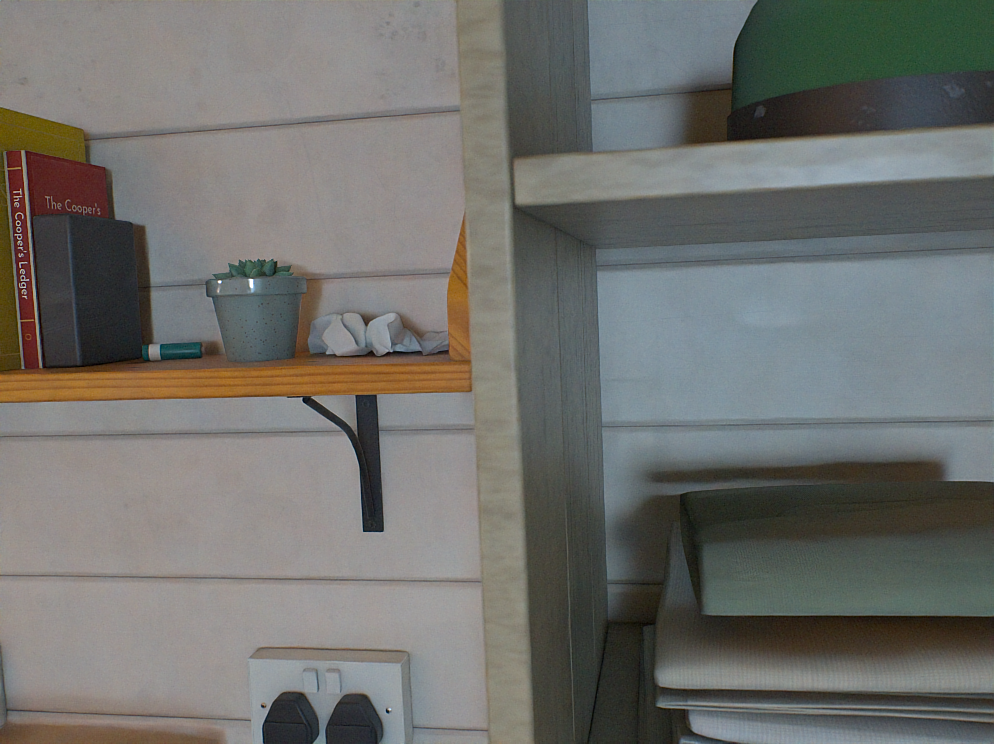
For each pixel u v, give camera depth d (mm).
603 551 802
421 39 828
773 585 468
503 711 396
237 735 920
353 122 846
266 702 875
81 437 925
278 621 902
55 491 933
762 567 477
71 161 825
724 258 801
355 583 886
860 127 474
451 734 881
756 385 802
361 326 757
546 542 451
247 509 898
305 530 889
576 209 403
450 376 653
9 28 897
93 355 783
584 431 660
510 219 378
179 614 920
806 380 794
